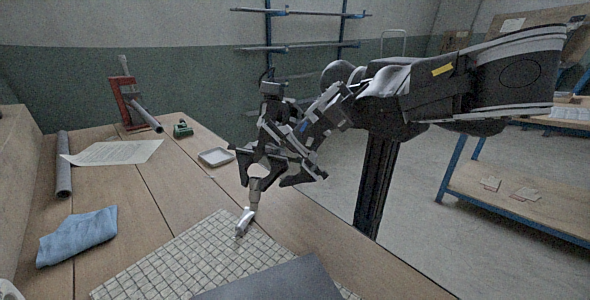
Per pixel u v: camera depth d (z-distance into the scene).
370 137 0.613
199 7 1.867
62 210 0.640
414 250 1.593
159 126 0.928
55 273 0.478
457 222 1.827
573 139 3.140
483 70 0.266
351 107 0.348
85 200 0.676
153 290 0.434
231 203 0.657
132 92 1.146
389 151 0.591
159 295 0.426
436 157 2.754
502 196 1.820
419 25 4.028
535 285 1.409
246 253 0.502
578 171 2.477
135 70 1.753
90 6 1.509
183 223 0.589
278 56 2.486
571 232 1.523
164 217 0.610
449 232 1.737
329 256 0.500
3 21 1.354
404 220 1.843
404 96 0.307
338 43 2.788
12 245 0.507
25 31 1.402
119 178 0.775
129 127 1.149
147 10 1.678
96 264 0.491
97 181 0.760
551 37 0.236
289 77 2.535
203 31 1.945
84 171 0.816
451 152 2.863
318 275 0.453
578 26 3.125
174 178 0.772
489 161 2.662
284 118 0.563
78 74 1.579
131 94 1.142
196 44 1.946
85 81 1.610
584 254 1.611
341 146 3.038
